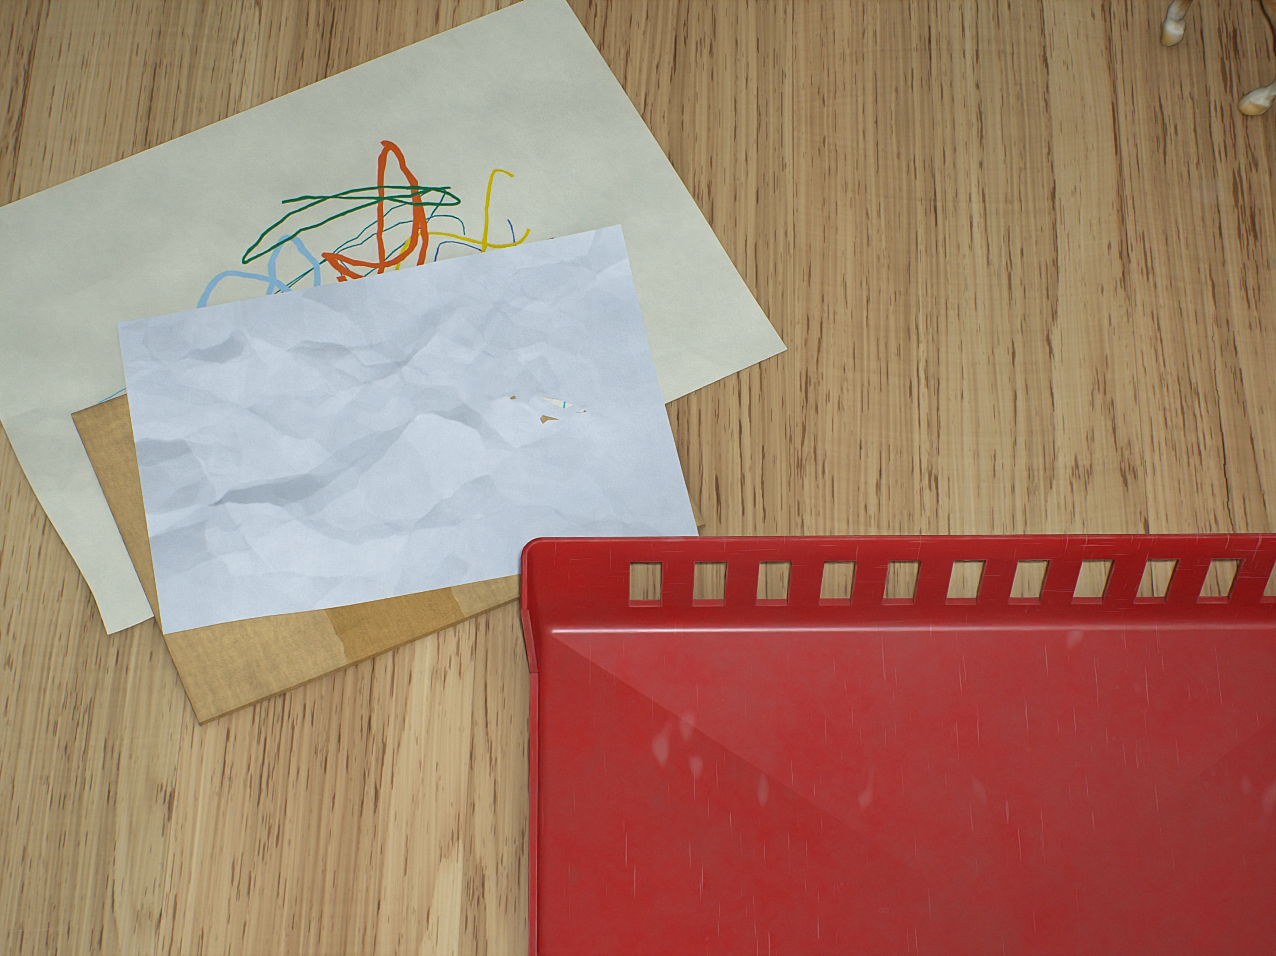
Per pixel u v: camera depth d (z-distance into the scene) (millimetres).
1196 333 1181
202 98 1233
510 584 1115
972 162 1222
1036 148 1226
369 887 1056
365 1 1261
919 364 1172
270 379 1159
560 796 1071
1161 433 1157
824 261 1196
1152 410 1162
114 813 1069
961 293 1189
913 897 1053
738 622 1105
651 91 1238
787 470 1146
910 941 1044
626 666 1098
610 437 1147
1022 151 1225
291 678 1094
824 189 1214
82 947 1043
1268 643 1106
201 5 1258
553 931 1044
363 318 1174
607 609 1096
